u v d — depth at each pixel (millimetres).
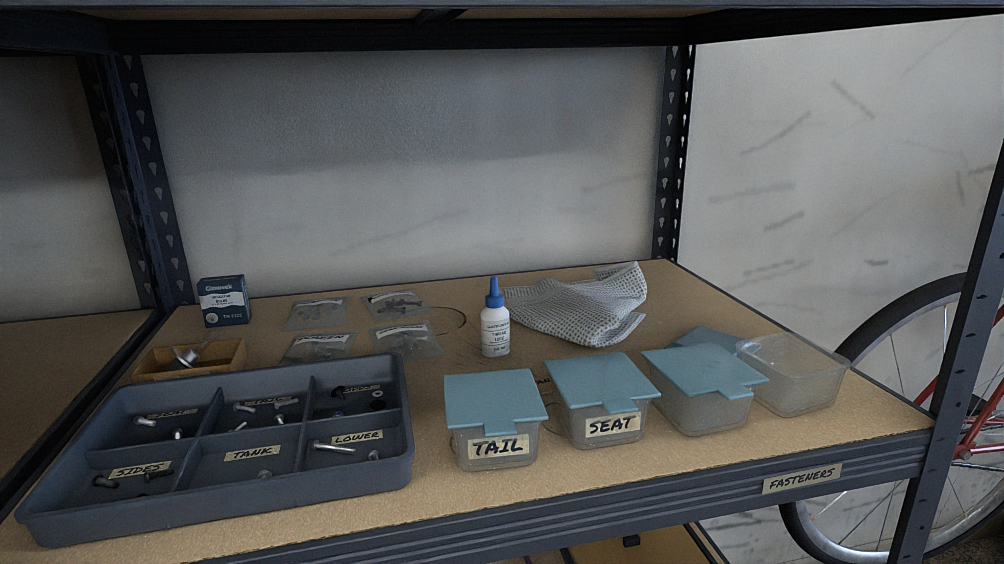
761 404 613
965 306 546
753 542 1466
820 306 1255
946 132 1175
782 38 1028
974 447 1058
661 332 787
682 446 548
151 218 878
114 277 912
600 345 739
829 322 1276
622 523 505
